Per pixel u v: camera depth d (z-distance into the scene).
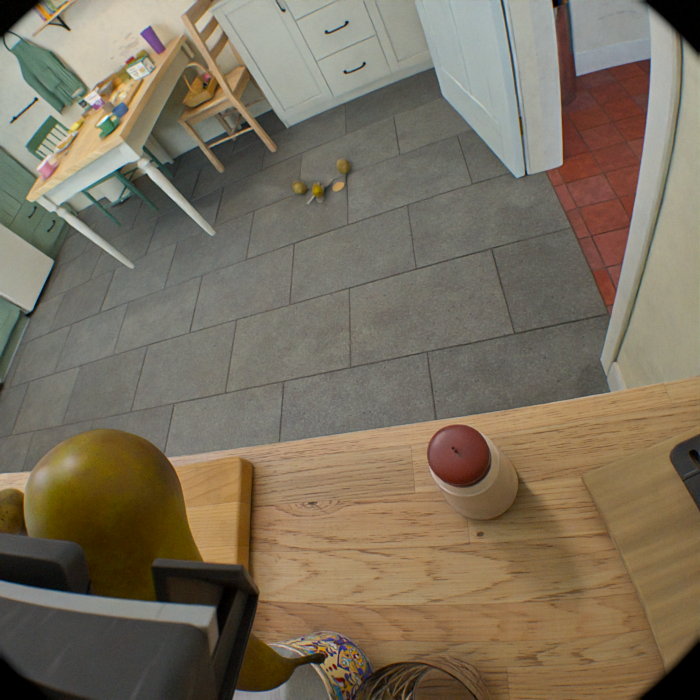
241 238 2.275
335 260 1.865
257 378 1.720
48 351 2.662
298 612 0.339
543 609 0.269
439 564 0.314
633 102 1.581
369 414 1.419
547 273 1.388
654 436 0.290
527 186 1.605
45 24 2.088
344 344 1.612
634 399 0.309
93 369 2.296
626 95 1.615
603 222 1.385
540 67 1.238
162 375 1.995
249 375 1.748
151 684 0.050
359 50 2.230
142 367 2.103
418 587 0.312
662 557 0.242
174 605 0.068
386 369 1.477
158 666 0.054
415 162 1.963
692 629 0.210
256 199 2.409
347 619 0.321
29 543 0.075
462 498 0.260
